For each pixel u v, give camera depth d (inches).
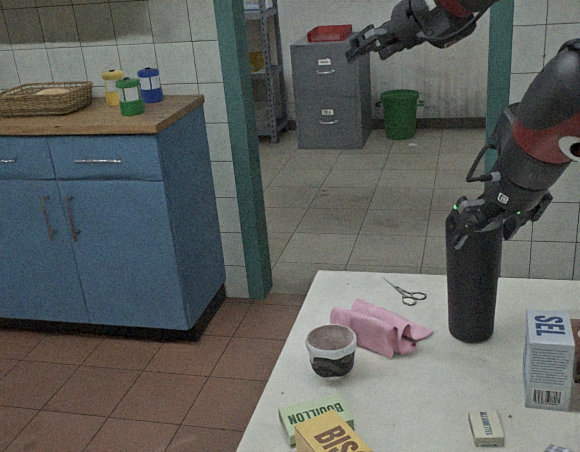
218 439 78.40
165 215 87.49
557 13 81.26
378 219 135.11
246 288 108.54
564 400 34.45
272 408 36.85
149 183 86.09
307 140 183.35
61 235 92.92
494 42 84.13
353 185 154.69
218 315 104.84
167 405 85.03
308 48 173.00
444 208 137.71
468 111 189.54
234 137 97.96
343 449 29.28
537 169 31.26
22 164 89.63
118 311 96.04
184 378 90.11
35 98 89.74
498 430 32.94
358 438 29.84
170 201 87.40
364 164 168.23
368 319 40.33
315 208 143.32
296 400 37.33
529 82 85.26
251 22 194.02
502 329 42.25
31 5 97.35
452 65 185.48
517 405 35.49
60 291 97.12
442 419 34.94
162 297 93.11
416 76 189.04
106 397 87.58
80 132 84.96
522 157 31.27
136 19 94.39
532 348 33.72
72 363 95.59
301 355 41.34
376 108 195.52
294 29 191.87
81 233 91.95
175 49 94.82
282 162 175.08
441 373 38.56
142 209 87.97
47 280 96.86
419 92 190.66
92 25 96.35
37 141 87.57
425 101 191.29
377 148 179.92
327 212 140.69
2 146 89.21
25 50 100.56
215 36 92.65
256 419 36.10
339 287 48.99
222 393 86.43
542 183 32.06
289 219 138.79
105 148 85.54
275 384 38.83
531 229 93.08
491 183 34.11
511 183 32.86
